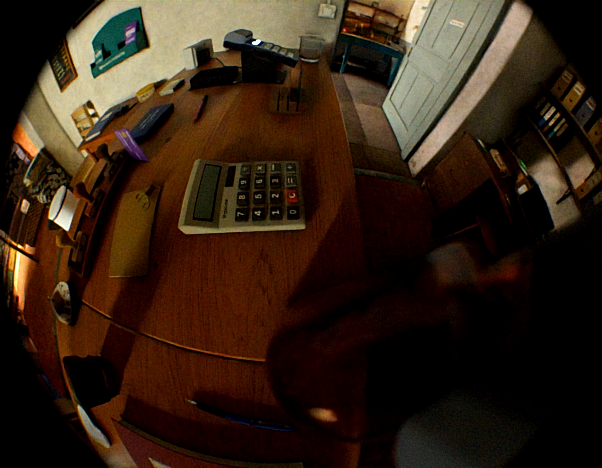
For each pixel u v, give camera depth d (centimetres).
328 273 20.5
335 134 30.4
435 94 106.4
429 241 134.5
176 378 12.4
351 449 10.9
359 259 21.7
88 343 8.7
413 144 148.7
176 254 18.4
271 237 21.2
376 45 192.2
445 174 120.1
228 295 17.8
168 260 17.9
